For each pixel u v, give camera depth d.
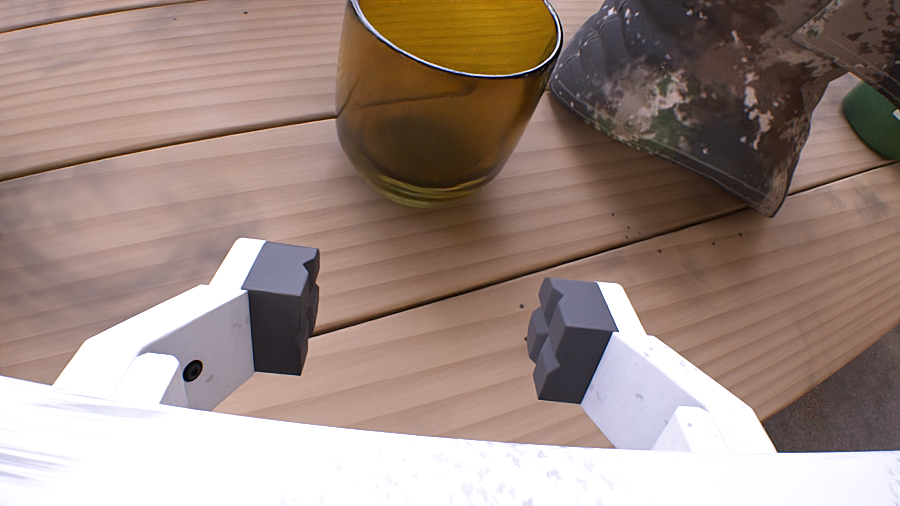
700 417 0.068
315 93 0.250
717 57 0.210
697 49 0.212
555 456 0.051
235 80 0.243
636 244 0.251
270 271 0.083
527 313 0.217
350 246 0.213
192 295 0.074
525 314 0.217
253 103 0.238
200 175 0.212
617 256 0.244
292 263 0.086
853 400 1.310
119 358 0.060
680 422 0.066
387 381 0.189
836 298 0.270
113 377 0.057
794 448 1.188
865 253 0.299
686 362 0.079
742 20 0.192
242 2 0.272
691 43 0.213
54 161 0.199
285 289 0.080
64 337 0.167
